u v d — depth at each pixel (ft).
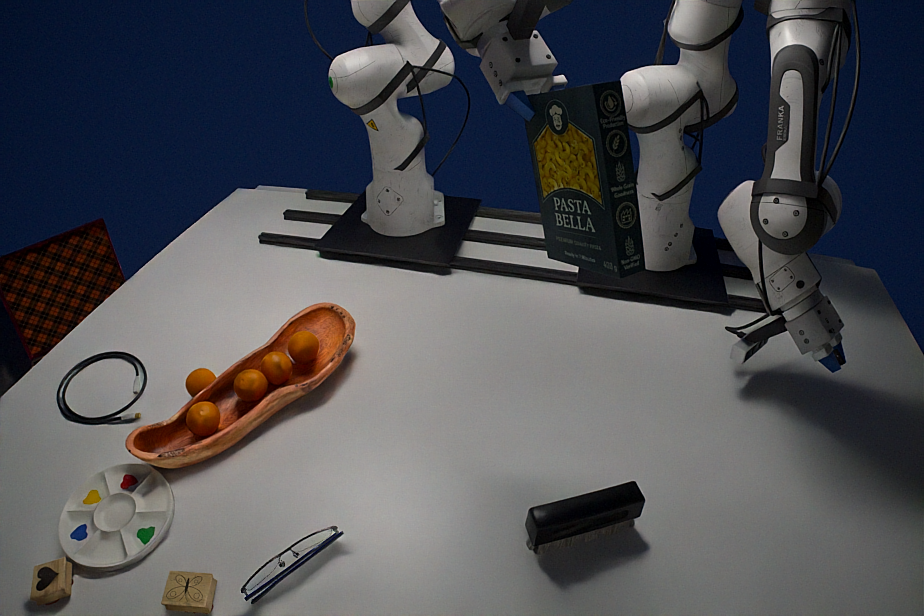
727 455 2.440
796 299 2.351
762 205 2.095
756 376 2.864
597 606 1.886
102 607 1.787
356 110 3.396
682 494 2.282
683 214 3.399
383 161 3.655
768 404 2.690
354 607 1.892
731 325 3.230
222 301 3.448
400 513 2.243
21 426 2.510
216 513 2.198
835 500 2.172
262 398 2.723
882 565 1.884
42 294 6.707
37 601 1.728
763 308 3.313
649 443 2.526
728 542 2.066
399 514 2.239
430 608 1.897
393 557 2.073
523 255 3.870
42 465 2.318
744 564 1.974
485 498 2.306
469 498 2.306
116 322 3.262
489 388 2.842
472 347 3.099
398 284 3.592
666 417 2.655
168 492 2.224
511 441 2.560
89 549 1.962
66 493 2.202
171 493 2.211
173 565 1.974
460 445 2.543
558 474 2.402
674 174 3.209
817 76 1.889
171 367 2.939
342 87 3.226
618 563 2.031
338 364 2.808
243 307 3.397
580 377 2.899
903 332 3.127
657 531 2.139
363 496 2.309
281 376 2.706
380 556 2.075
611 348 3.081
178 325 3.246
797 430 2.532
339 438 2.570
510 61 1.921
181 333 3.183
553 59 1.986
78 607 1.774
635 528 2.159
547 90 2.045
